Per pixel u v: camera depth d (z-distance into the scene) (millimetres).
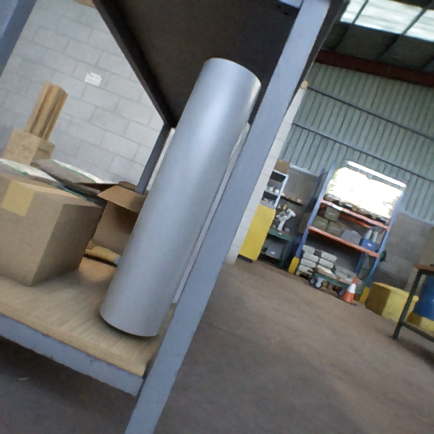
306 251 8668
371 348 2629
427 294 6653
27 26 4856
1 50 548
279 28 676
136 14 847
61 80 4809
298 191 9896
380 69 10167
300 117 10324
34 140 3224
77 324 555
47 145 3370
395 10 8077
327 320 3170
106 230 1239
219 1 667
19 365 703
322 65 10381
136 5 804
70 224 693
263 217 6517
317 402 1161
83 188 2219
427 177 10077
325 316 3384
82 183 1262
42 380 688
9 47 561
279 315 2466
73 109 4786
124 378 511
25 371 692
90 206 770
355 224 9830
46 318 529
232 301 2283
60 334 516
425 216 10140
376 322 4903
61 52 4829
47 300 597
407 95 10304
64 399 660
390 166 10211
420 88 10345
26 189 623
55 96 3287
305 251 8600
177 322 509
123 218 1240
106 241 1237
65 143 4764
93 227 846
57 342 515
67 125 4776
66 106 4790
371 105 10337
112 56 4816
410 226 9806
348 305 5925
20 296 565
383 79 10337
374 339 3165
